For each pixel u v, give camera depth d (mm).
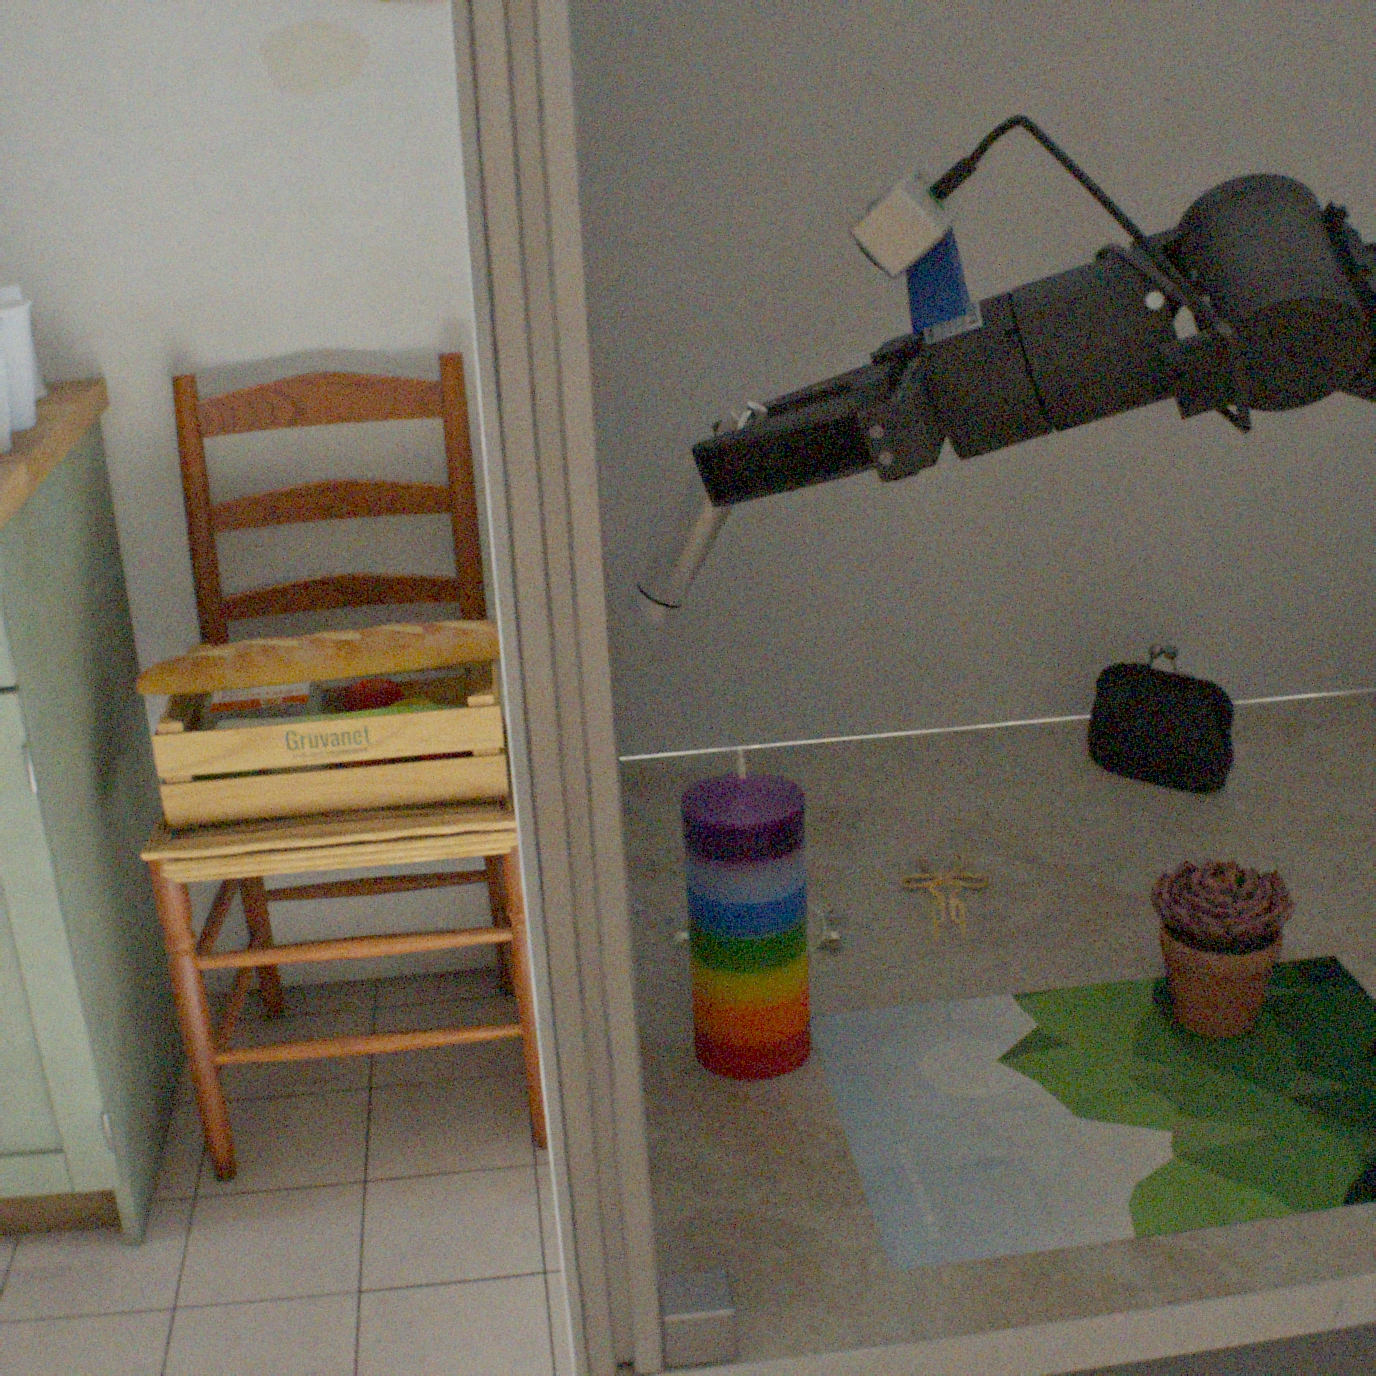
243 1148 2149
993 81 1136
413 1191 2060
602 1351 682
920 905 1048
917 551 1245
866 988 962
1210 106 1159
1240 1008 887
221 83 2079
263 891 2355
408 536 2311
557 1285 1895
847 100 1129
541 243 537
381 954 2007
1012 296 658
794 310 1173
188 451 2162
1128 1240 753
